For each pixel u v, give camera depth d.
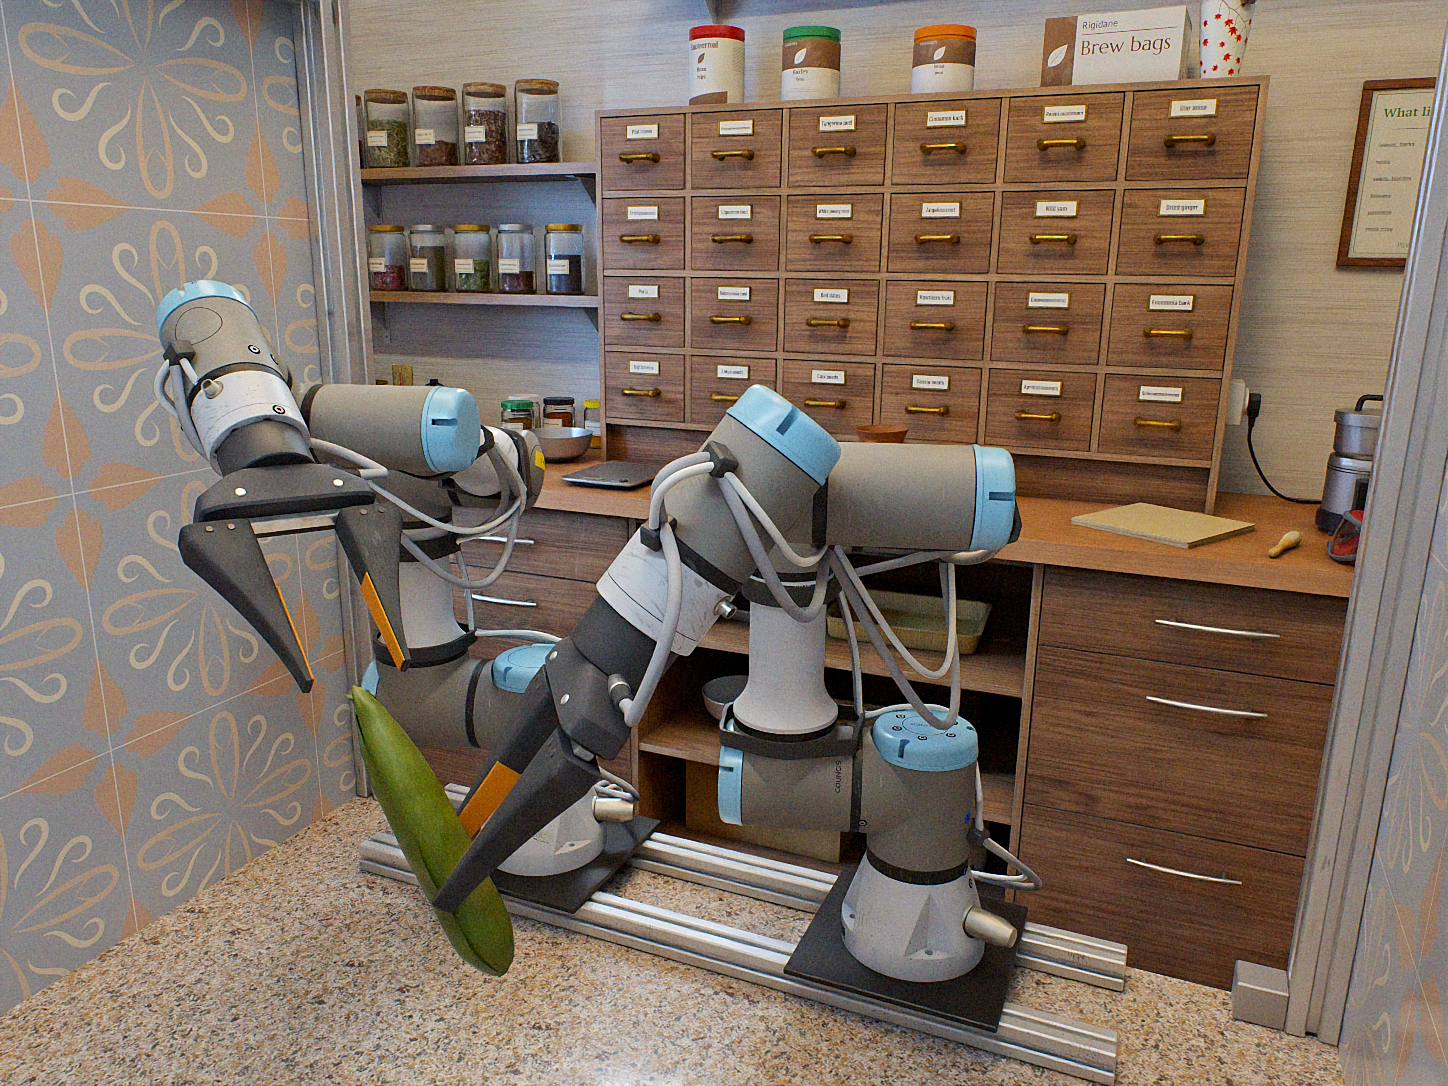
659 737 2.218
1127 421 1.961
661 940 0.970
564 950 0.976
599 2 2.472
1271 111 2.004
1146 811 1.807
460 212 2.748
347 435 0.757
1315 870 0.841
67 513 0.888
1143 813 1.810
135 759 0.974
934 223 2.015
